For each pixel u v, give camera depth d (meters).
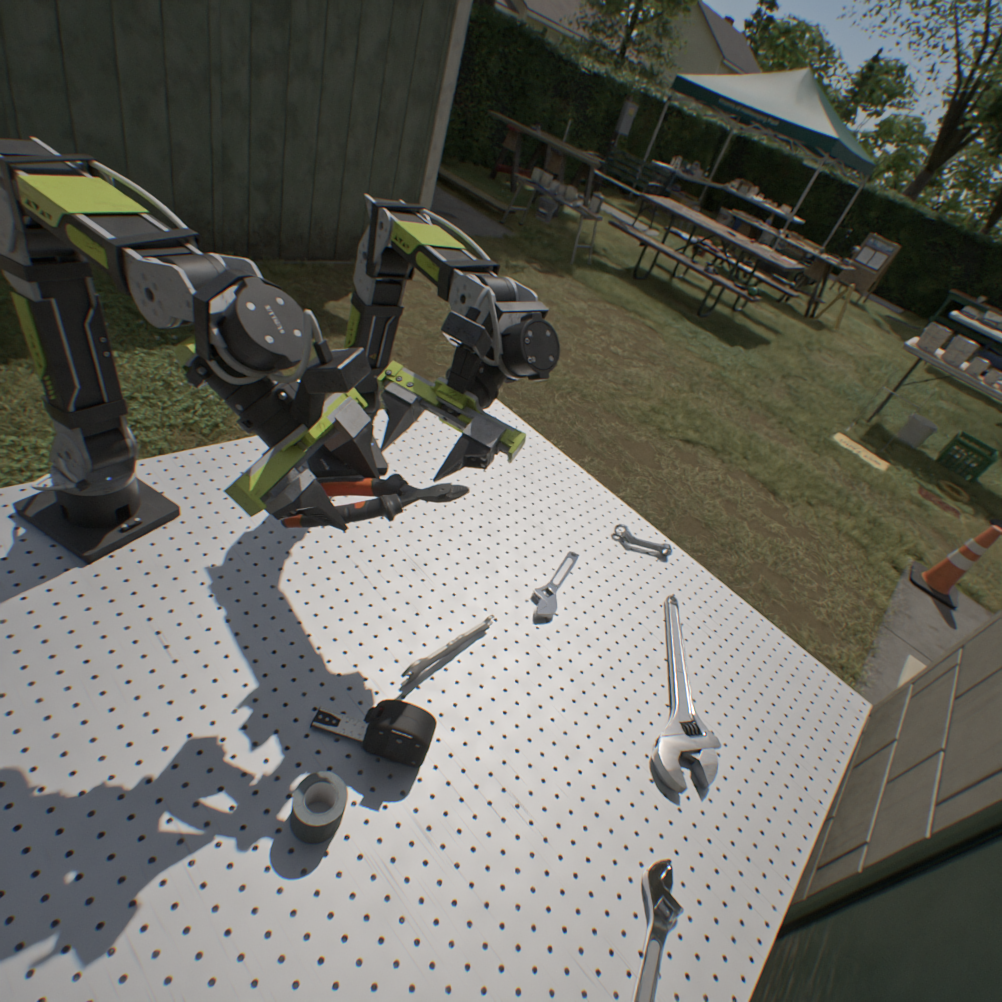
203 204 3.068
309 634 0.775
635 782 0.766
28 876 0.500
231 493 0.476
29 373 2.078
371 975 0.527
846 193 11.708
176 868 0.538
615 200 10.170
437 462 1.161
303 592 0.820
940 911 0.964
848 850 1.356
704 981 0.614
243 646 0.728
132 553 0.775
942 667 1.696
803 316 7.628
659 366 4.402
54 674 0.629
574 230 7.109
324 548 0.894
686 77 9.634
